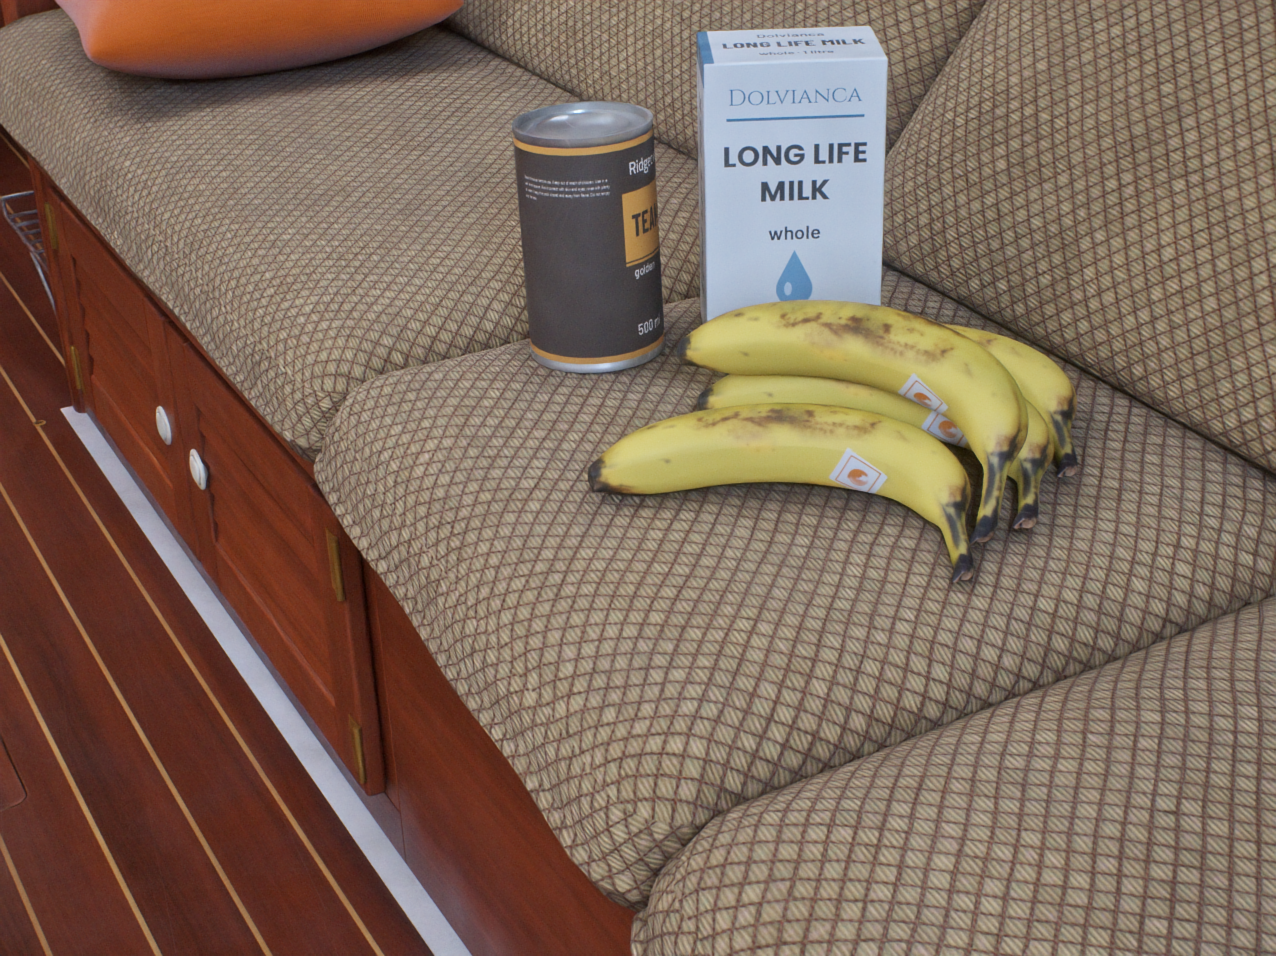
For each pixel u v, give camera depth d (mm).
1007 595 860
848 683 811
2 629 1631
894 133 1237
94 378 1823
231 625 1627
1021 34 1159
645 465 923
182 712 1517
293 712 1513
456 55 1616
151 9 1475
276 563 1398
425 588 950
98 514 1803
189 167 1403
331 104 1502
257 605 1464
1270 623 836
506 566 911
